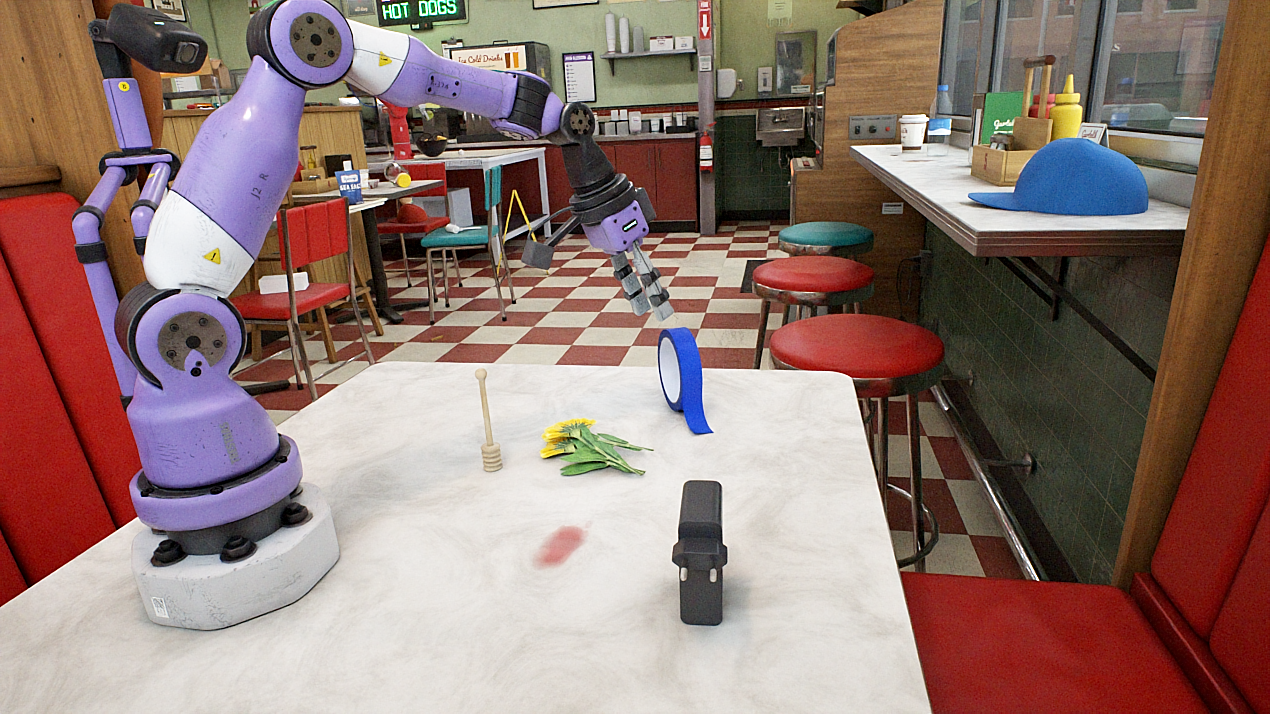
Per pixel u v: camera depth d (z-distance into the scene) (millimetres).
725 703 435
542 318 4091
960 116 2972
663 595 536
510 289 4398
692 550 465
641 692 447
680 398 823
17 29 1029
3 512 946
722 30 6578
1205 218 810
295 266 2570
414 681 465
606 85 6949
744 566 564
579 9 6760
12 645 512
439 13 7021
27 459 978
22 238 991
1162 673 810
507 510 662
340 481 731
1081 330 1553
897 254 3334
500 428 837
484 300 4558
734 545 592
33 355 996
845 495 658
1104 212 1079
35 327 1012
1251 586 742
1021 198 1162
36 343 1005
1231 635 763
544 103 659
